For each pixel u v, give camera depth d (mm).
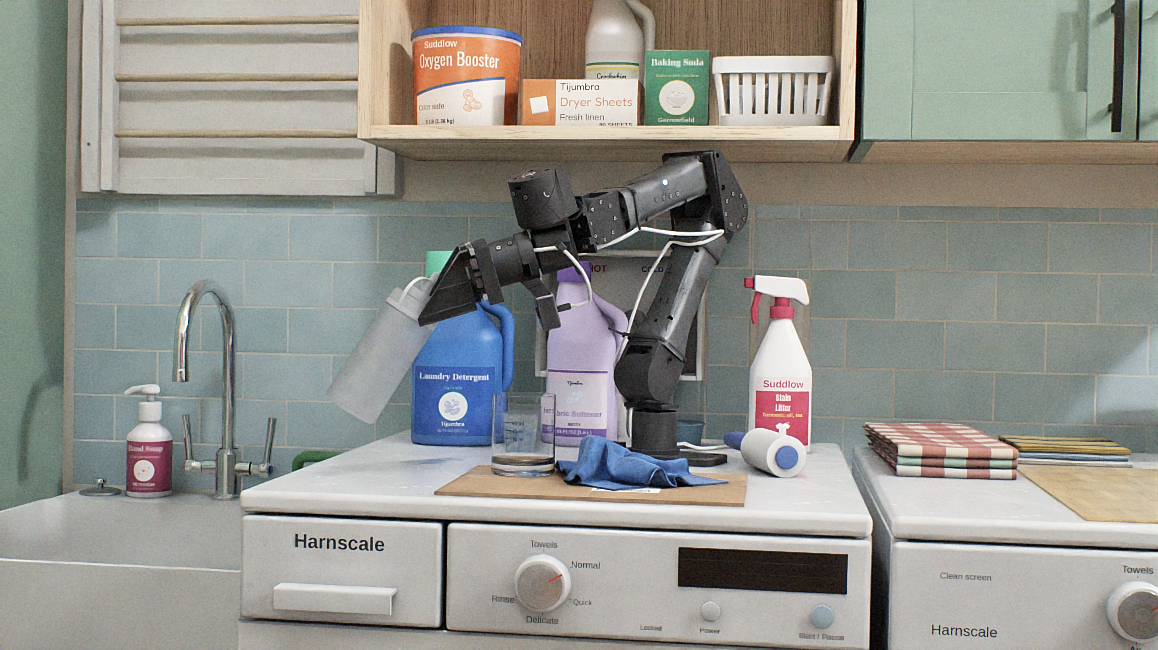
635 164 2237
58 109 2313
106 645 1730
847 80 1863
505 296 2270
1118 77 1783
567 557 1473
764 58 1913
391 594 1477
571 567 1472
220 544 2203
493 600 1485
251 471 2254
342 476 1651
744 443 1790
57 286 2322
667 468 1643
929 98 1849
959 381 2171
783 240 2205
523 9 2244
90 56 2304
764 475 1730
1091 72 1819
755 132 1882
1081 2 1827
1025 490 1637
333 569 1509
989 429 2166
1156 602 1368
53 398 2317
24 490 2232
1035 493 1613
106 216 2364
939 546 1420
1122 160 2065
